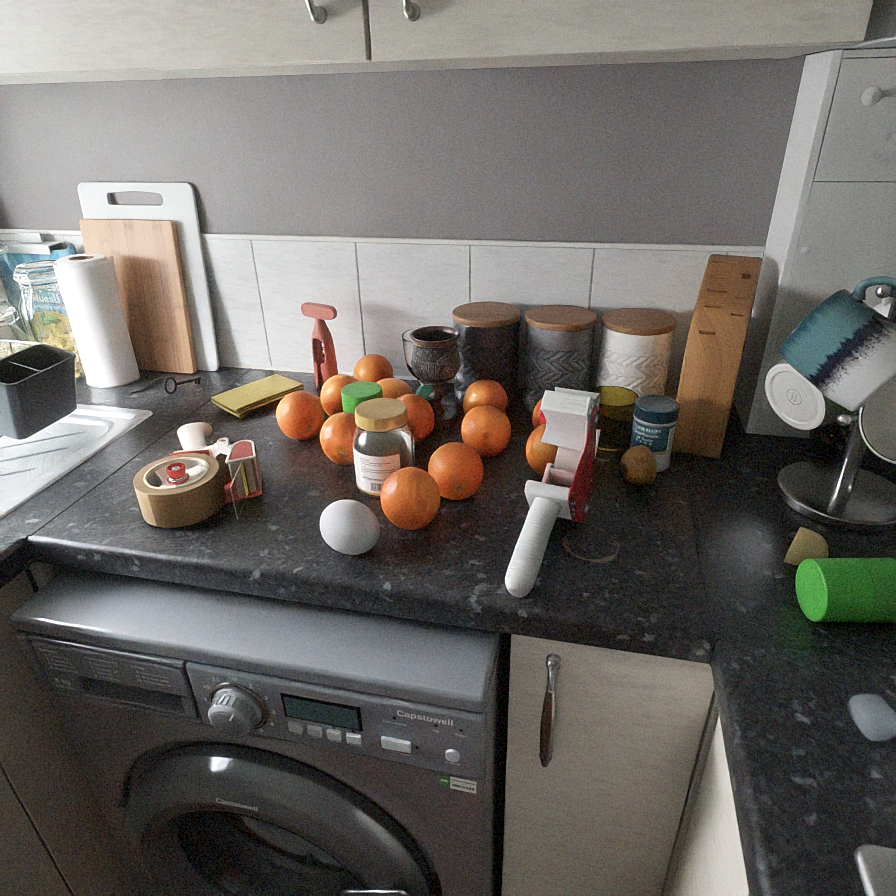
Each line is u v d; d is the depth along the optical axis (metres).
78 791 0.970
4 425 0.973
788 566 0.730
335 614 0.769
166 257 1.203
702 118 0.939
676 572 0.725
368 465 0.837
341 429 0.908
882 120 0.788
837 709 0.560
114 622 0.765
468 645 0.721
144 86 1.101
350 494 0.883
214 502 0.831
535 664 0.738
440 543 0.781
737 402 1.088
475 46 0.685
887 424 0.780
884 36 0.649
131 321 1.272
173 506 0.796
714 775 0.676
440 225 1.098
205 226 1.198
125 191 1.201
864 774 0.507
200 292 1.235
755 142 0.938
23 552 0.809
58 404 1.032
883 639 0.630
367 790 0.776
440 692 0.668
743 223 0.992
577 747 0.789
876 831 0.468
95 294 1.155
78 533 0.816
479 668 0.692
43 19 0.774
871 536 0.775
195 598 0.799
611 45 0.657
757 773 0.509
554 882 0.939
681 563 0.738
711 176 0.972
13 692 0.838
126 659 0.763
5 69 0.814
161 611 0.780
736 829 0.580
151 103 1.112
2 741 0.828
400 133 1.043
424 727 0.695
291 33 0.719
